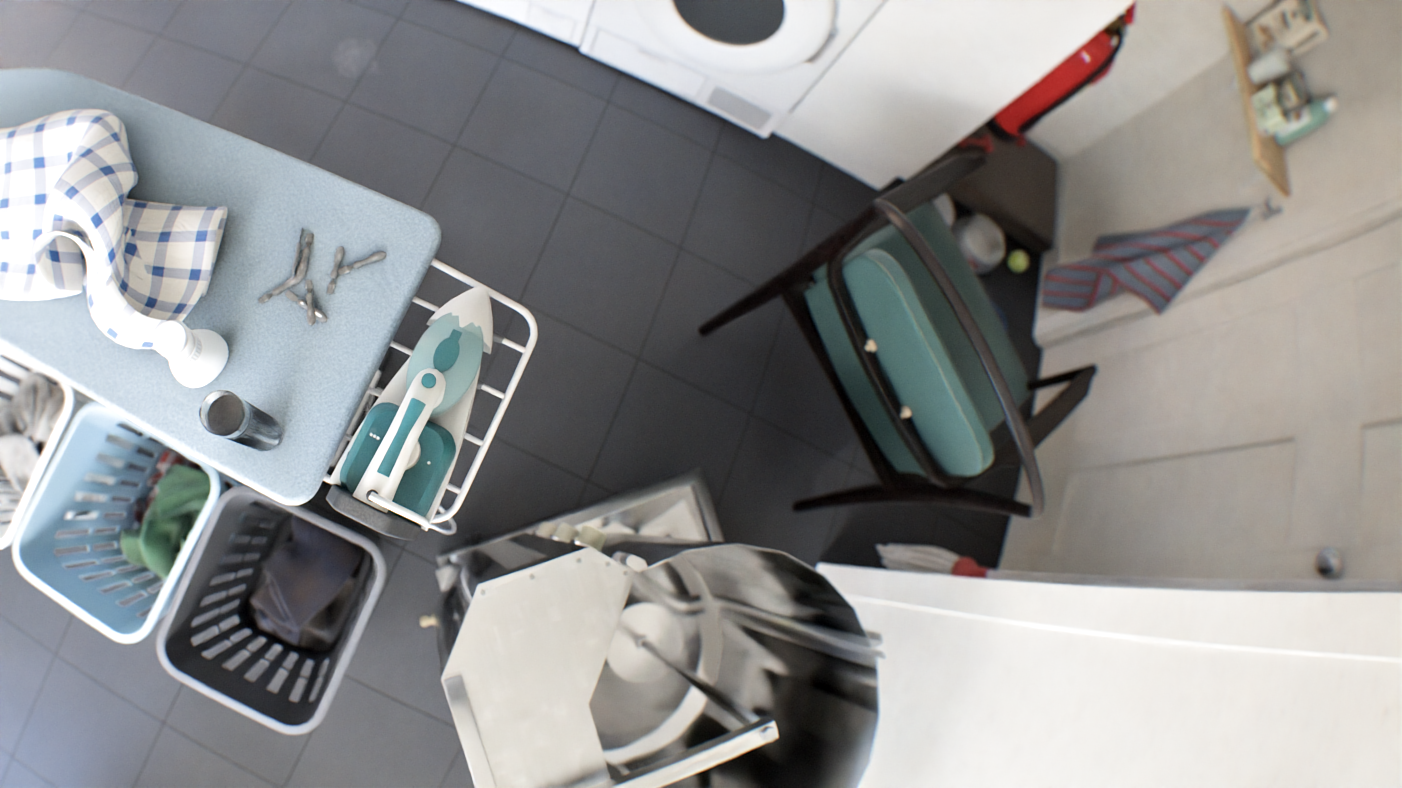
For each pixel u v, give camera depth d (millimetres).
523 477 1650
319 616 1517
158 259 756
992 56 1131
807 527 1605
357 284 775
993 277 1744
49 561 1261
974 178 1704
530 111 1863
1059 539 1358
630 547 1073
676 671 1117
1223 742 400
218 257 785
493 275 1760
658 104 1867
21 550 1188
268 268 781
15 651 1567
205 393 751
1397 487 448
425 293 1752
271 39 1933
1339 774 238
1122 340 1335
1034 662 781
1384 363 519
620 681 1444
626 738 1414
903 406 1064
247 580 1532
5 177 751
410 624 1580
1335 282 658
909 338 950
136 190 807
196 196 803
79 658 1565
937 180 1128
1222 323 986
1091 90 1458
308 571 1497
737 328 1721
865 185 1810
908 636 1121
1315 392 677
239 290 776
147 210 780
